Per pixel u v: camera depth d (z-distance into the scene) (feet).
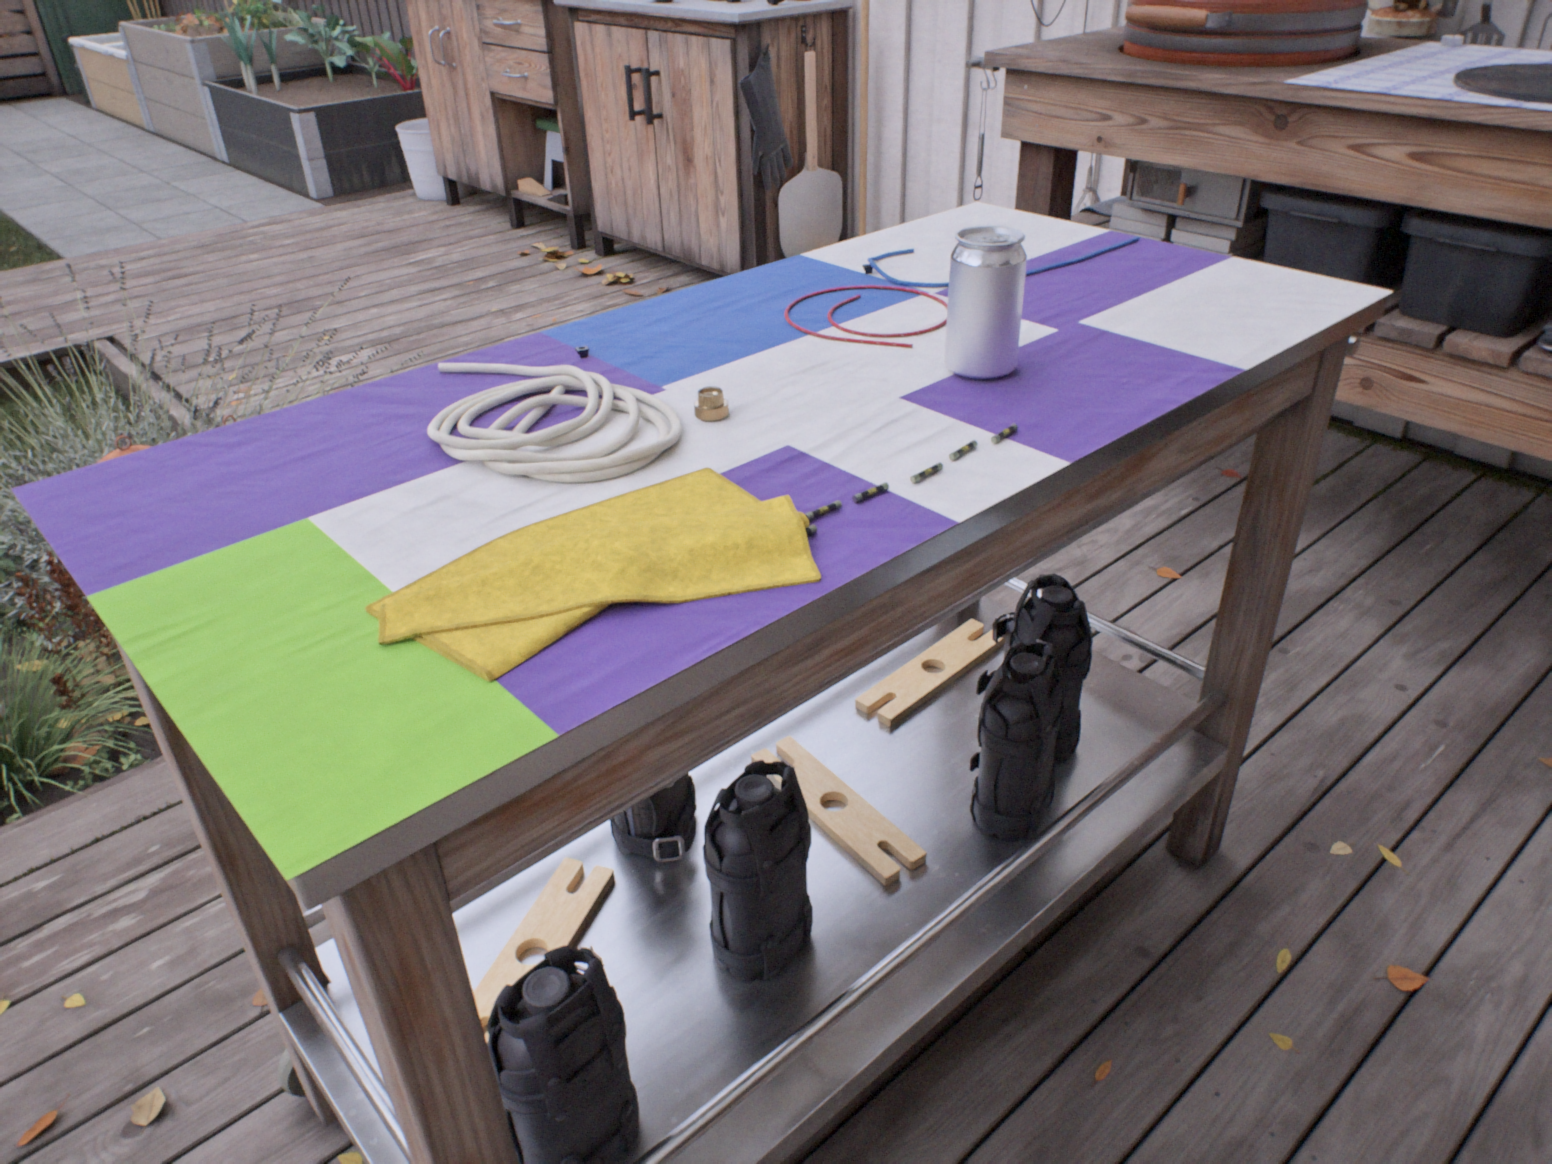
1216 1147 4.163
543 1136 3.126
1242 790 5.734
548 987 3.052
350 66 20.135
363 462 3.022
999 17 10.286
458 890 2.148
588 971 3.083
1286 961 4.843
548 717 2.088
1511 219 5.698
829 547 2.575
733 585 2.436
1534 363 5.944
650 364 3.557
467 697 2.146
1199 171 7.067
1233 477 8.581
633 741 2.318
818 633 2.601
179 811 5.840
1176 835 5.319
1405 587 7.251
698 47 11.141
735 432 3.112
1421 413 6.512
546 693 2.149
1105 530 7.969
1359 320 3.840
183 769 3.306
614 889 4.313
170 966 5.002
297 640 2.324
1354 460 8.759
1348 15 6.620
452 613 2.347
